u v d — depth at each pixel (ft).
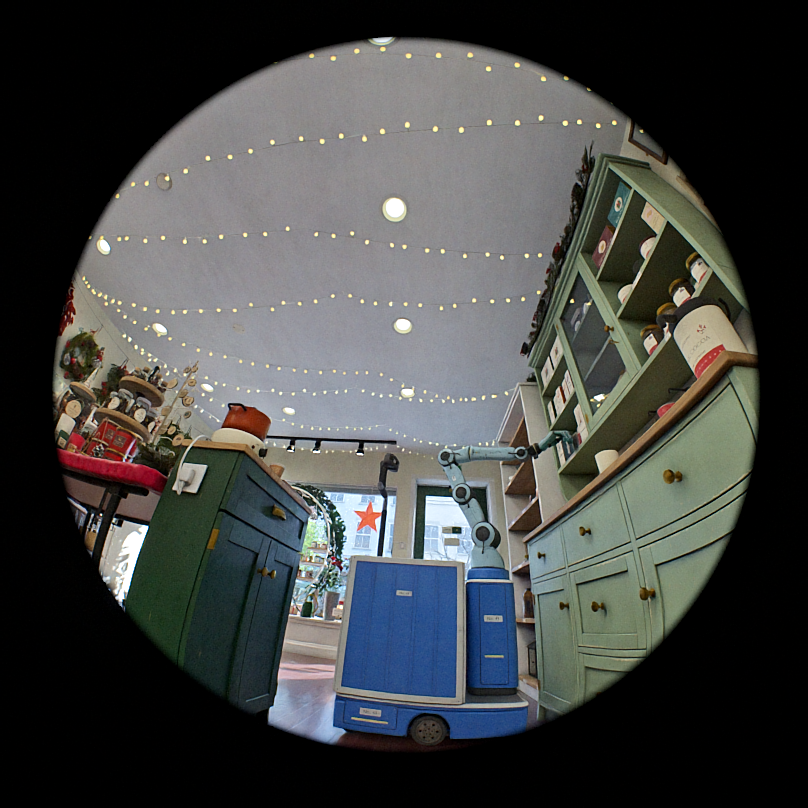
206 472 2.751
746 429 1.347
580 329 5.249
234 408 3.363
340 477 14.017
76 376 7.368
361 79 4.149
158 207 5.855
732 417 1.471
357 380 10.356
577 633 3.068
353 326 8.443
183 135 4.675
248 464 2.927
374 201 5.790
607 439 4.632
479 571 4.420
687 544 1.738
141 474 2.515
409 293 7.467
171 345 9.521
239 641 2.611
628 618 2.262
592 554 3.001
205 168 5.269
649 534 2.163
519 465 7.874
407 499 13.275
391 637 3.515
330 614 9.540
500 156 4.973
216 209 5.965
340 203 5.849
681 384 3.475
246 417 3.311
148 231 6.310
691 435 1.820
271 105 4.440
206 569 2.262
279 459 14.694
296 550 4.066
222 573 2.498
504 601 4.030
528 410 6.926
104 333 8.497
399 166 5.249
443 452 6.036
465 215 5.888
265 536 3.232
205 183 5.512
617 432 4.451
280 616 3.547
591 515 3.105
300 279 7.336
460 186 5.456
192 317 8.491
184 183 5.479
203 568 2.253
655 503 2.135
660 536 2.031
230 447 2.865
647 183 3.319
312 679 5.760
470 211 5.816
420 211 5.894
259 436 3.376
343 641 3.512
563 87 3.908
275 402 11.817
